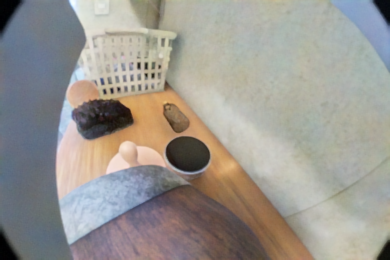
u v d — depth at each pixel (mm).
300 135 118
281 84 125
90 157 160
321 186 97
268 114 153
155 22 464
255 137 181
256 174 191
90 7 265
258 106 164
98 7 278
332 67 70
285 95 125
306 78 97
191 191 62
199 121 300
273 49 119
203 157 179
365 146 54
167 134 243
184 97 377
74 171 133
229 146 241
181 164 162
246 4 120
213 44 209
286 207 142
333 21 50
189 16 247
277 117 141
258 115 168
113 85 285
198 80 287
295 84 110
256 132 177
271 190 166
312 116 101
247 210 150
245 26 139
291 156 132
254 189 179
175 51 366
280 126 140
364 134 55
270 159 162
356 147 62
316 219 98
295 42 93
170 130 254
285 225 132
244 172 204
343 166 75
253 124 179
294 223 128
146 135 228
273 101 141
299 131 118
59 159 136
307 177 113
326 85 80
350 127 67
